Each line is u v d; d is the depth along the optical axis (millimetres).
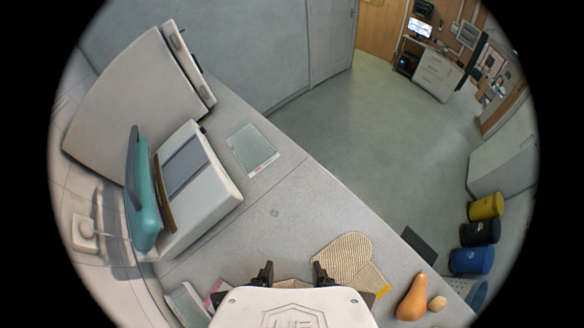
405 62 1718
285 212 282
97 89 92
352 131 1438
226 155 361
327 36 1303
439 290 122
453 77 1095
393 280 180
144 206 147
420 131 1366
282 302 62
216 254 243
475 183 756
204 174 261
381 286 177
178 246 207
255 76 1161
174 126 356
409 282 166
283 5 748
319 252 233
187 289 189
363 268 205
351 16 1203
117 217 197
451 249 673
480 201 631
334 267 209
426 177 1100
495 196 417
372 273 196
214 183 249
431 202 973
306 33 1116
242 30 757
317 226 263
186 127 337
